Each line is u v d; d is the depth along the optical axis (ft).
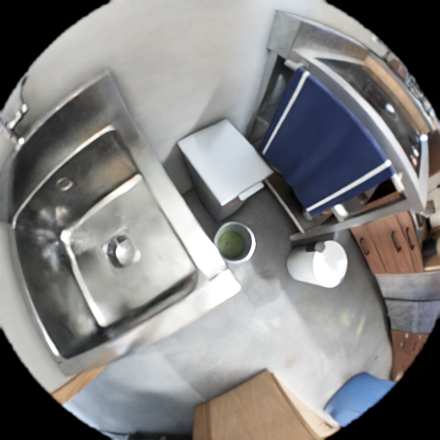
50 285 0.892
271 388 1.906
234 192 1.625
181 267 1.395
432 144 0.949
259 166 1.708
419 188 0.678
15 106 0.282
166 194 0.815
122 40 0.522
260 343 2.616
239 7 0.570
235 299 2.791
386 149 0.795
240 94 1.606
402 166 0.724
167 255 1.411
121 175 1.393
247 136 2.404
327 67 0.861
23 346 0.310
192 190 3.189
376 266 2.544
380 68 1.091
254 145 2.861
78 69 0.505
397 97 1.091
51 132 0.631
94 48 0.453
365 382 1.767
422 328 1.098
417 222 1.411
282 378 2.424
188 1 0.426
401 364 1.486
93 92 0.648
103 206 1.466
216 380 2.390
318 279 2.060
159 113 1.271
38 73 0.273
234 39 0.890
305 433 0.621
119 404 1.966
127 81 0.824
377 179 0.877
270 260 2.978
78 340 0.822
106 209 1.464
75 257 1.334
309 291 2.877
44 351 0.499
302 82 0.952
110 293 1.296
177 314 0.693
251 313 2.746
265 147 1.892
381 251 2.303
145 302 1.295
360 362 2.444
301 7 0.541
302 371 2.462
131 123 0.909
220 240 2.926
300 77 0.927
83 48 0.397
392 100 0.968
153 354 2.450
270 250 3.019
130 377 2.256
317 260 2.114
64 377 0.485
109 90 0.712
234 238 2.946
